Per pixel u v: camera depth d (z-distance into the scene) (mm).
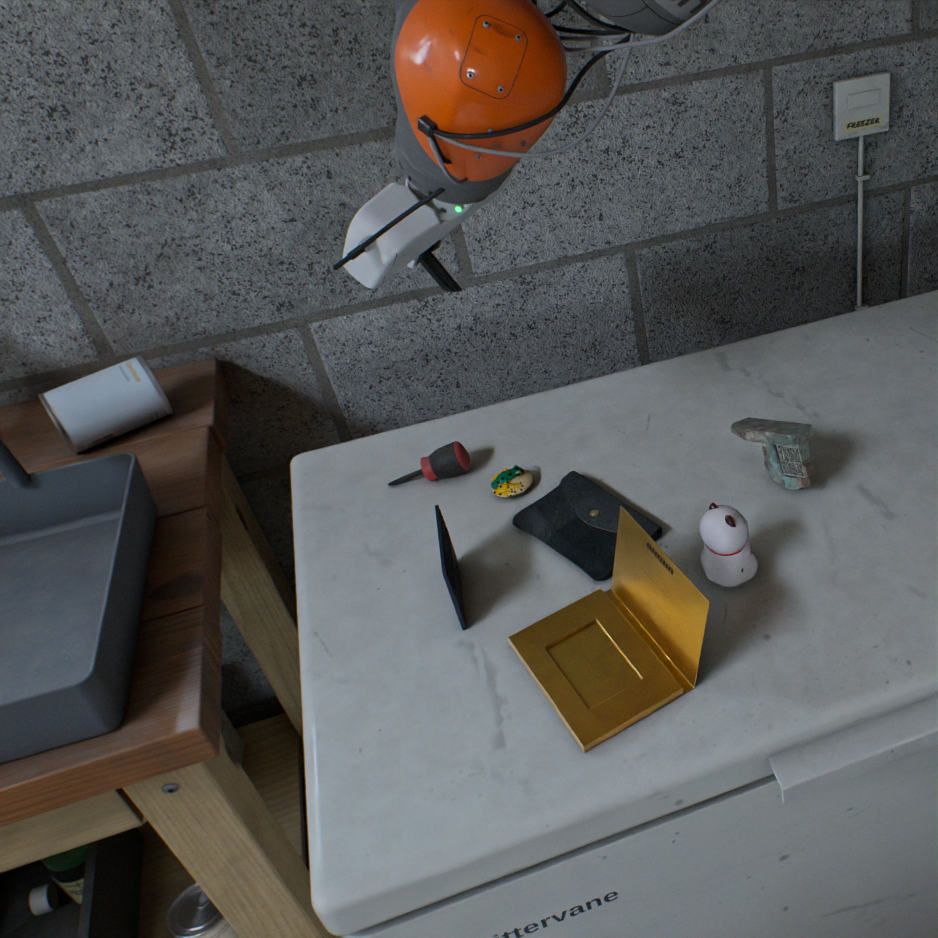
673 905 1002
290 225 1291
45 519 1082
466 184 889
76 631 979
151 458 1186
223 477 1350
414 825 847
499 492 1145
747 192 1506
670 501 1138
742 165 1478
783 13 1370
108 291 1255
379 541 1107
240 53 1161
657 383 1310
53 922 1414
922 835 1114
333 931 823
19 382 1279
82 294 1247
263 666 1536
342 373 1431
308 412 1447
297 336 1378
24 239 1189
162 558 1058
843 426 1227
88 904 1260
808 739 915
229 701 1691
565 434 1237
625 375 1326
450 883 841
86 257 1223
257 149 1226
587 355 1565
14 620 993
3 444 1018
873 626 989
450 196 906
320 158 1258
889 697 932
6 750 861
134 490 1043
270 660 1535
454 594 977
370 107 1246
